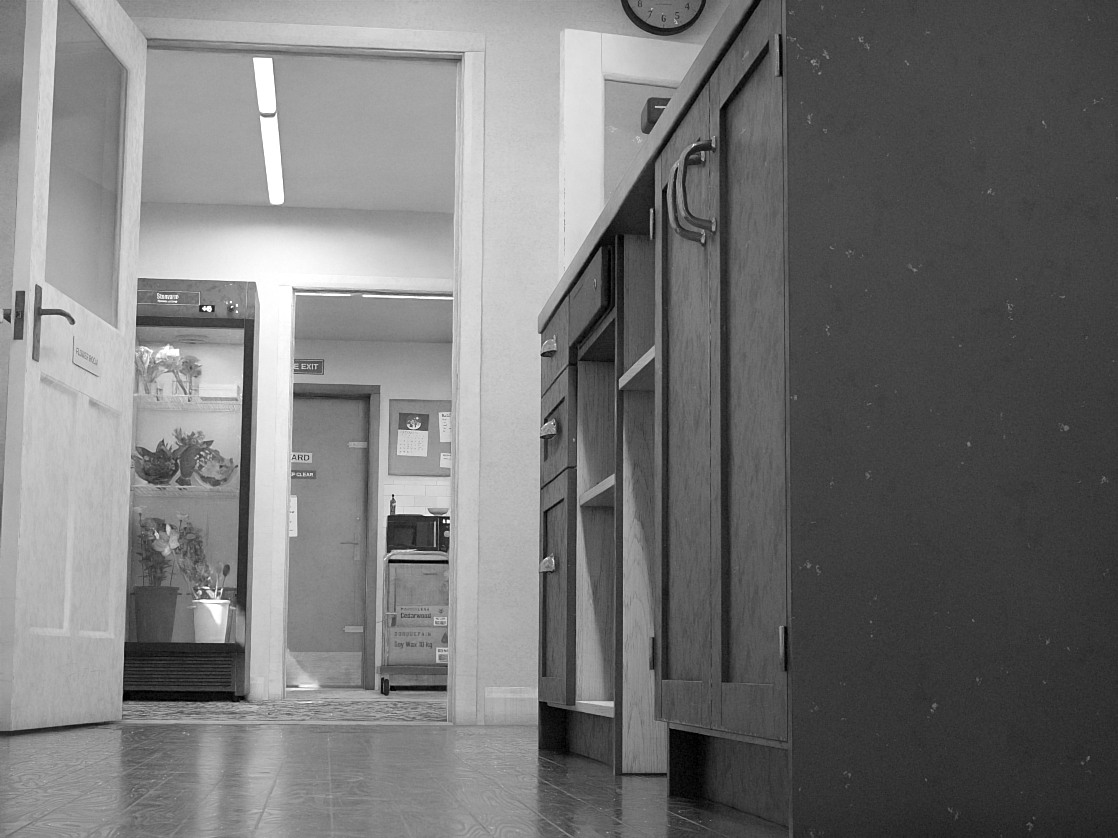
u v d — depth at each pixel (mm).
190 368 8964
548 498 3832
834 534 1824
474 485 5581
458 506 5574
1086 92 1916
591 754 3542
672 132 2513
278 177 8580
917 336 1860
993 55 1908
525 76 5778
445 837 1887
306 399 13328
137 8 5653
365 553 13207
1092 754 1828
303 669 13085
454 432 5657
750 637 2016
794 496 1823
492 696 5512
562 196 5449
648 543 3046
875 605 1820
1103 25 1928
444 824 2042
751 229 2057
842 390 1843
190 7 5674
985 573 1838
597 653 3495
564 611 3532
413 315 12300
